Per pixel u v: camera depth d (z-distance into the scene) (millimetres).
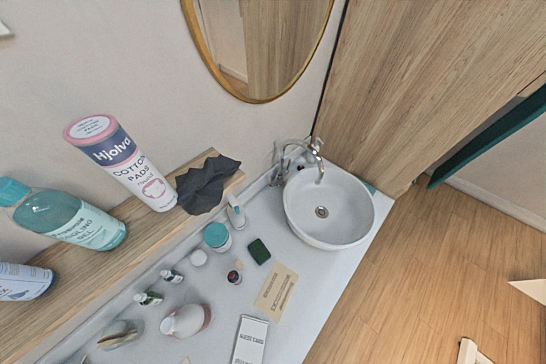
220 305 637
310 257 736
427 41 503
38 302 289
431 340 1257
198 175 412
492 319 1330
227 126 511
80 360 552
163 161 422
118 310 601
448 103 551
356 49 631
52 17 205
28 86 220
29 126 239
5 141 231
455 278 1489
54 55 221
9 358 252
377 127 744
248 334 585
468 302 1391
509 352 1224
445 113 569
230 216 683
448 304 1382
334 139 935
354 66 667
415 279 1482
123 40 258
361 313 1345
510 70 438
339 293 662
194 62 347
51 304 288
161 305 636
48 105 241
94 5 222
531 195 1646
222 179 415
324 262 725
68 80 241
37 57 213
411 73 568
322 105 862
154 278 654
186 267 710
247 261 725
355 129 818
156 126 363
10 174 251
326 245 629
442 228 1747
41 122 245
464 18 439
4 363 250
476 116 526
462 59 480
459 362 1160
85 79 252
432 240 1676
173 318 396
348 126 834
